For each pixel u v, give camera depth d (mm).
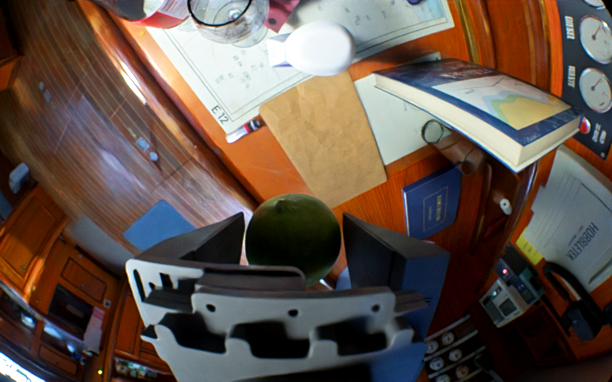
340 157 350
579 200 112
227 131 295
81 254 1402
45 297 779
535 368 228
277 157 336
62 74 578
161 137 1043
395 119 323
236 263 117
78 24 447
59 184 988
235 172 340
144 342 1620
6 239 445
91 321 1119
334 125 313
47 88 566
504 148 103
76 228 1273
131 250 1552
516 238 307
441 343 481
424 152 373
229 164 329
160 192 1260
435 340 519
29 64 370
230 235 109
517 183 512
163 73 221
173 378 1658
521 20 182
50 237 914
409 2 195
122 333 1437
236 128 287
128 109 887
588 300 82
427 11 208
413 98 201
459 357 396
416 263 65
